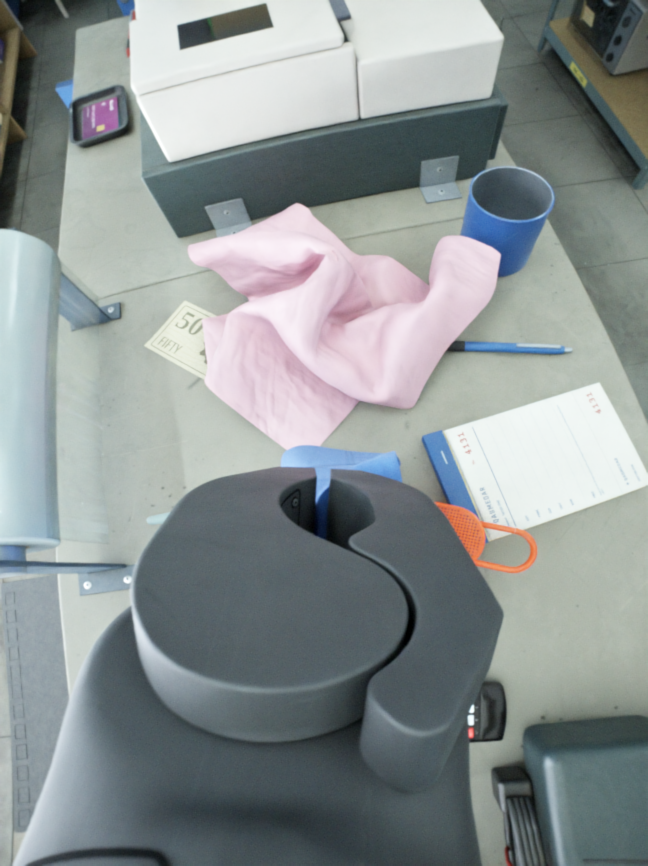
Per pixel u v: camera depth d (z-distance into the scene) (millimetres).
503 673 335
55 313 335
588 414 380
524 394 403
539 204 395
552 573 354
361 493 126
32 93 2156
